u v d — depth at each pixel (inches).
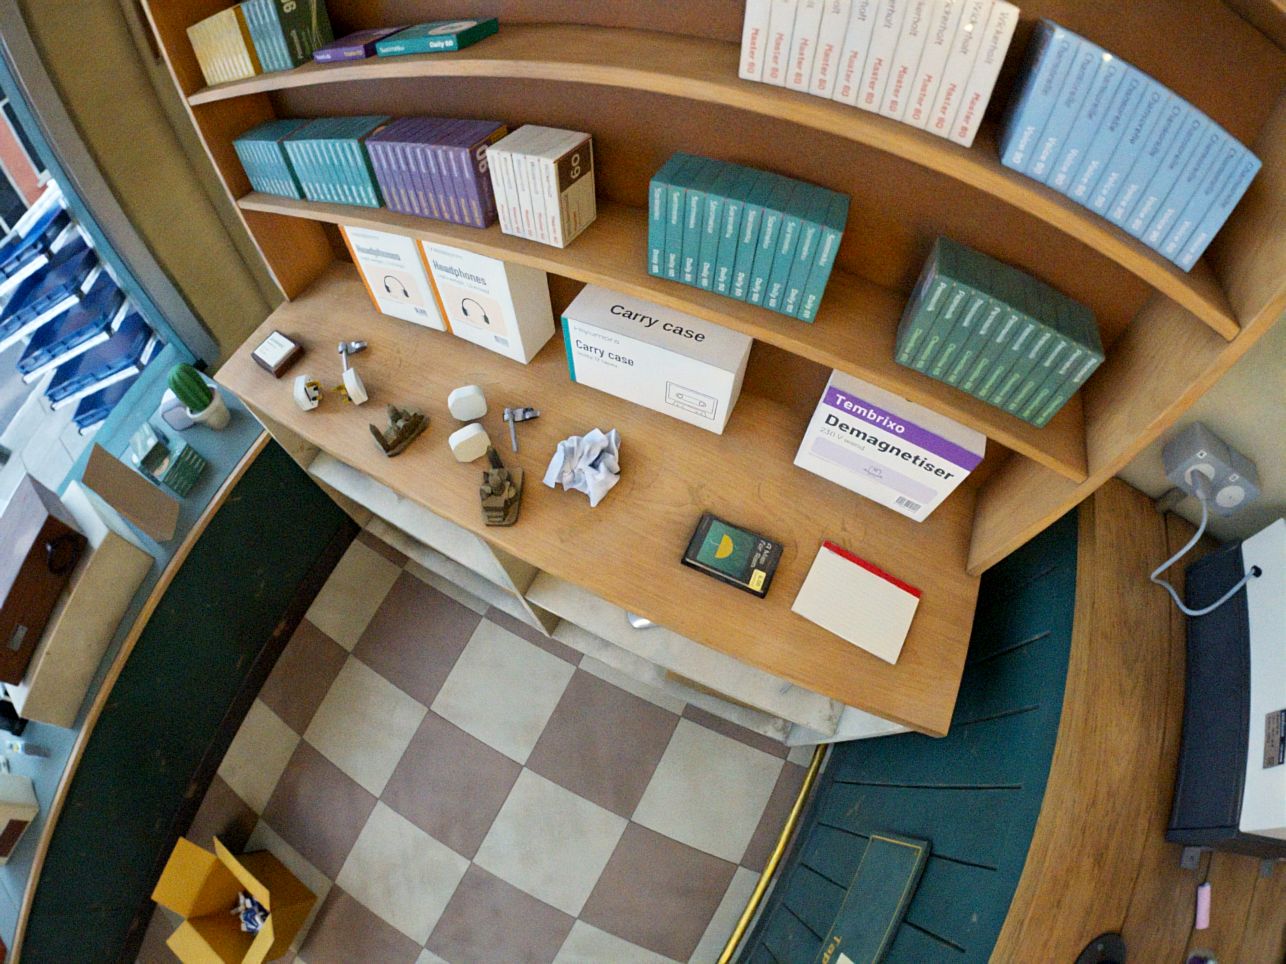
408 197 22.06
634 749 48.28
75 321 46.21
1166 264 9.18
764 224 16.23
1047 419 16.30
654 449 28.23
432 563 53.72
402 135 19.53
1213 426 15.28
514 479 26.82
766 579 24.03
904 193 16.59
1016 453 23.29
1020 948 10.91
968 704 26.21
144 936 29.47
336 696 49.43
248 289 49.14
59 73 16.50
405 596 55.66
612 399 29.88
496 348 31.40
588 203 21.05
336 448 28.18
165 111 28.52
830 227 15.31
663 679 48.27
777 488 27.12
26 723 24.09
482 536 26.06
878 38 9.55
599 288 27.24
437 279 28.31
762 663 22.65
